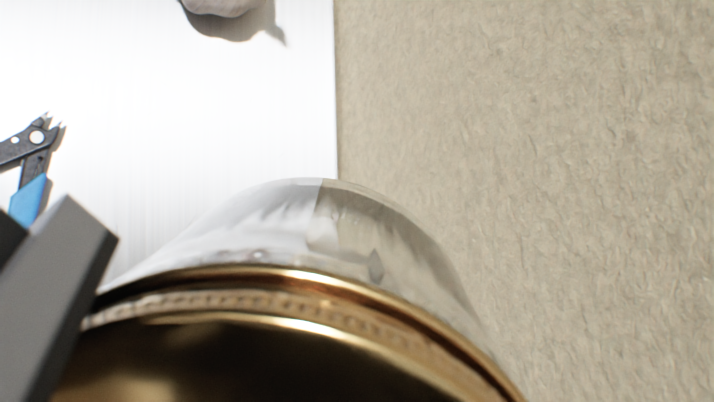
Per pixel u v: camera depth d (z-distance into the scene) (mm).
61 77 275
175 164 296
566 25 197
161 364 52
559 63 200
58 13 278
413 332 61
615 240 177
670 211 162
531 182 210
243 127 315
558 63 200
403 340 55
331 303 57
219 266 62
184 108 301
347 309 57
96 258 52
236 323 52
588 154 188
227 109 312
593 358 182
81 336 52
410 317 63
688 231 157
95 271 51
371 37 315
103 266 52
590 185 187
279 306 54
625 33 176
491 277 226
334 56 353
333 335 52
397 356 52
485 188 231
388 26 300
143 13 297
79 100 278
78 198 272
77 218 54
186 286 61
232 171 309
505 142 222
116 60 288
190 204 296
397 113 289
